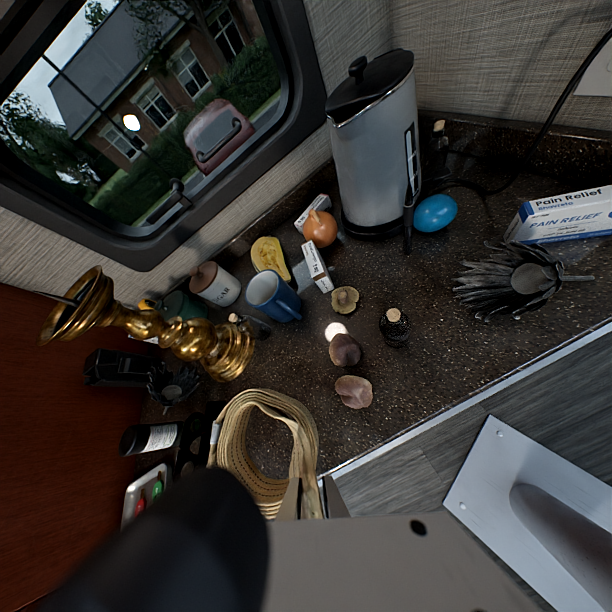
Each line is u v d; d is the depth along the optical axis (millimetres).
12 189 338
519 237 267
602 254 238
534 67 265
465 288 281
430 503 800
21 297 436
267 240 506
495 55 289
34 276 441
